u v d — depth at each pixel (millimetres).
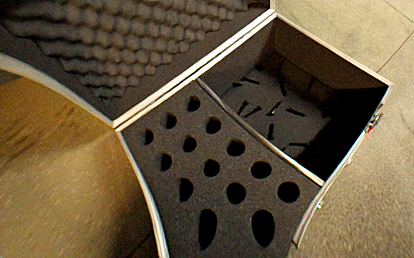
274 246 213
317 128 466
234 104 525
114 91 360
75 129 446
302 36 531
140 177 271
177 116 363
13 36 199
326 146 426
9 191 375
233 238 218
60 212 345
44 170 390
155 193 251
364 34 716
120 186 363
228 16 532
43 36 222
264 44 589
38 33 219
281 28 576
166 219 231
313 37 518
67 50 254
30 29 212
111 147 420
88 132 443
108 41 310
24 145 427
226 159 304
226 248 213
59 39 246
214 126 405
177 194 267
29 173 390
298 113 497
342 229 314
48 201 357
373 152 413
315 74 569
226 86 543
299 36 539
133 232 319
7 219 350
